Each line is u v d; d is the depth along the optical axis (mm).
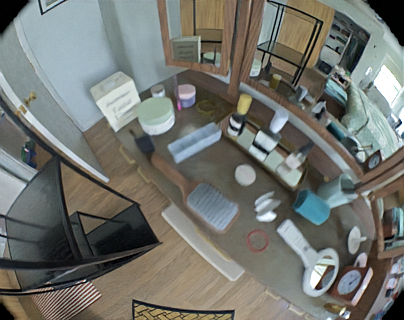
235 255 255
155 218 979
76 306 545
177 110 428
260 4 147
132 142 376
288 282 216
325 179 317
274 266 238
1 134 619
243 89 476
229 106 436
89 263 215
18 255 144
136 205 940
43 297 441
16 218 203
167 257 859
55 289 334
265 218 257
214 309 679
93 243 800
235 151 361
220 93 446
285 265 236
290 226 256
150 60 734
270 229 276
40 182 268
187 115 417
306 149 244
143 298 706
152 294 727
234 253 257
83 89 1043
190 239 522
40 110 435
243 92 449
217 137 380
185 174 334
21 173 814
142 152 347
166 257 859
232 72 363
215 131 389
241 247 262
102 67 1037
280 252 251
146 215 987
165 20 265
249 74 336
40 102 466
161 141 376
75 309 522
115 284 735
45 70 560
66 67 728
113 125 368
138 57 793
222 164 345
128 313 626
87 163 818
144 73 913
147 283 765
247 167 330
